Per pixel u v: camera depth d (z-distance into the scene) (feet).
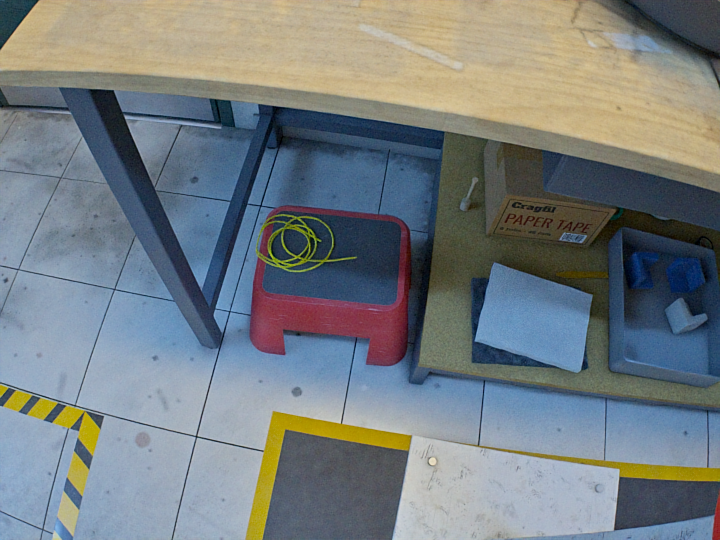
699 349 3.554
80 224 4.475
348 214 3.729
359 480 3.614
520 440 3.777
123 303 4.159
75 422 3.713
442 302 3.680
